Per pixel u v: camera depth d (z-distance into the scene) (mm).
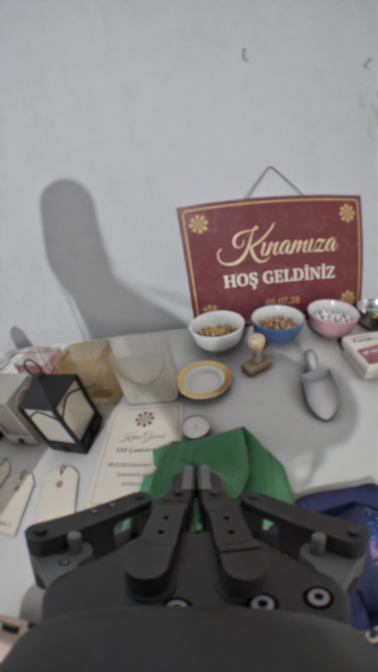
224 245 444
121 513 80
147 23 224
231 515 72
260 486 197
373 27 164
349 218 391
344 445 232
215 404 335
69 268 518
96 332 613
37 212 444
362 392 289
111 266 512
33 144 359
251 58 260
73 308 577
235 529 63
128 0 190
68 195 426
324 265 435
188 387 363
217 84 297
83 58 262
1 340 657
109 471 262
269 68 267
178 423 315
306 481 210
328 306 443
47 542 55
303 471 220
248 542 54
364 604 90
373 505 159
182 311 564
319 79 263
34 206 436
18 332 633
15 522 198
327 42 213
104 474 258
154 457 246
